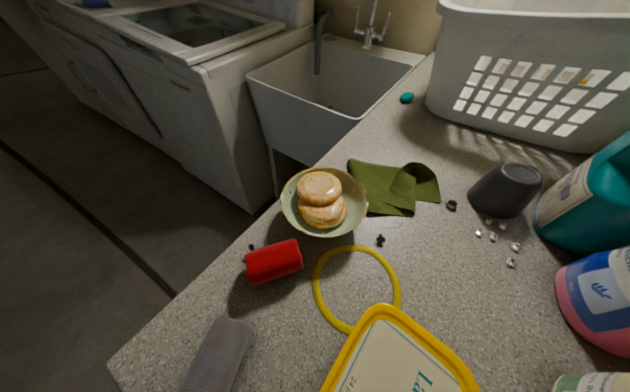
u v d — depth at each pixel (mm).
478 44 555
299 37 1150
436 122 703
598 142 572
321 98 1373
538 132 607
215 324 315
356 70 1159
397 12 1047
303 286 392
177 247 1393
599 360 349
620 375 278
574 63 502
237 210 1563
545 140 612
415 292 389
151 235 1447
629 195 369
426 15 999
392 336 249
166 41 921
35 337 1147
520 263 426
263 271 358
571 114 554
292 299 379
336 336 348
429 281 401
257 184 1391
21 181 1725
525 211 496
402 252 433
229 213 1548
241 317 364
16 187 1692
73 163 1842
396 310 262
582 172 429
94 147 1963
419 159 598
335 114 783
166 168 1820
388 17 1017
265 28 1055
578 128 565
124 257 1361
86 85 1853
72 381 1047
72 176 1758
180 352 340
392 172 559
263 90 927
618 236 390
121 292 1244
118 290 1251
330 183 456
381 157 603
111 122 2186
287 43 1103
